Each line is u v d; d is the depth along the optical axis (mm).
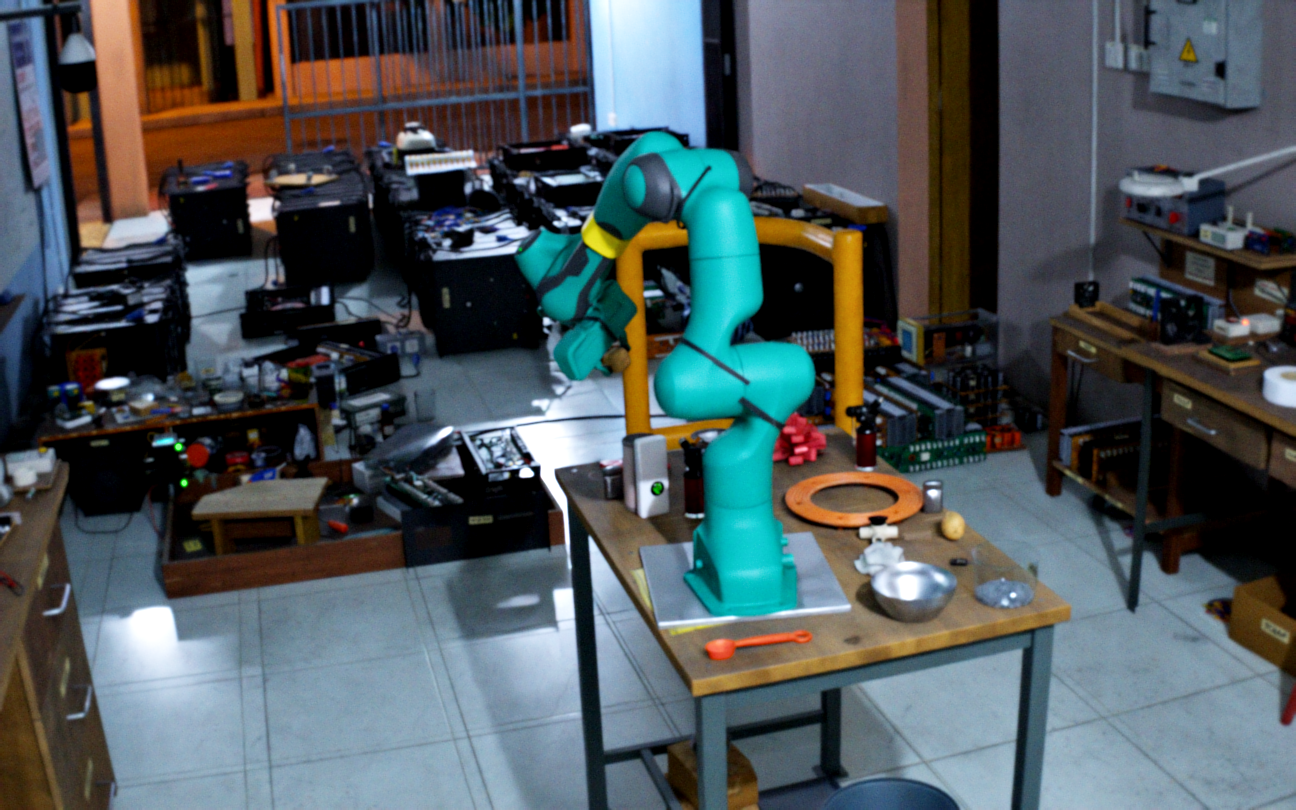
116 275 7028
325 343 6687
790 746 3376
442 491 4647
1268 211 4142
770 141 8338
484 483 4795
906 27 6528
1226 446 3385
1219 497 4342
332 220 8335
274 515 4359
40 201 7241
